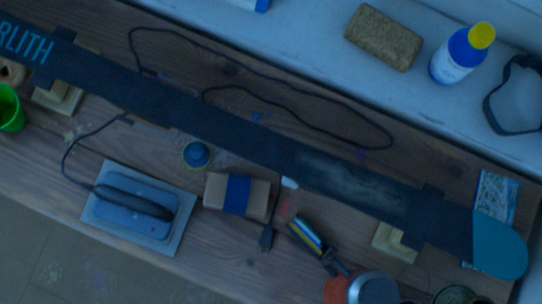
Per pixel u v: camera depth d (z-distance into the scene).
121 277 1.973
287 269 1.181
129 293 1.966
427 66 0.814
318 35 0.807
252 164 1.213
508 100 0.817
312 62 0.799
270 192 1.206
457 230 1.091
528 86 0.824
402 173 1.239
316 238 1.171
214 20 0.797
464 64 0.726
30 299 1.929
